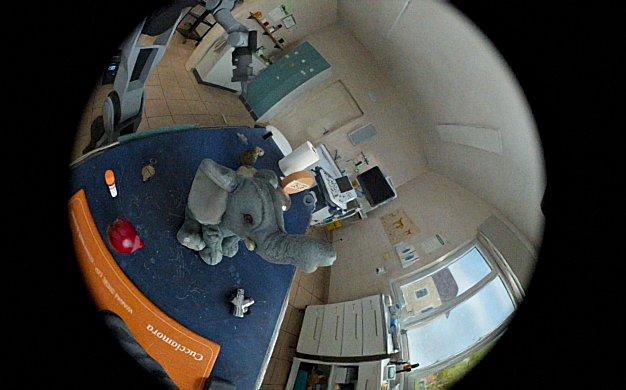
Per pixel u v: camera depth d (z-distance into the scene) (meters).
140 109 0.196
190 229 0.187
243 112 2.113
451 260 0.931
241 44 0.277
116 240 0.055
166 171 0.209
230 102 1.854
